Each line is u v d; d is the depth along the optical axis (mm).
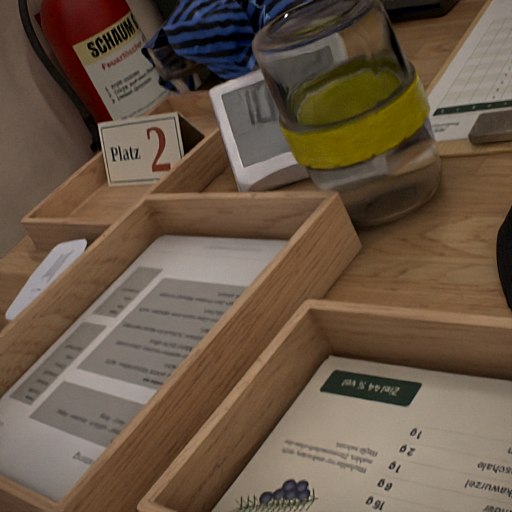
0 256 1454
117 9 1393
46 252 683
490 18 688
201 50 755
